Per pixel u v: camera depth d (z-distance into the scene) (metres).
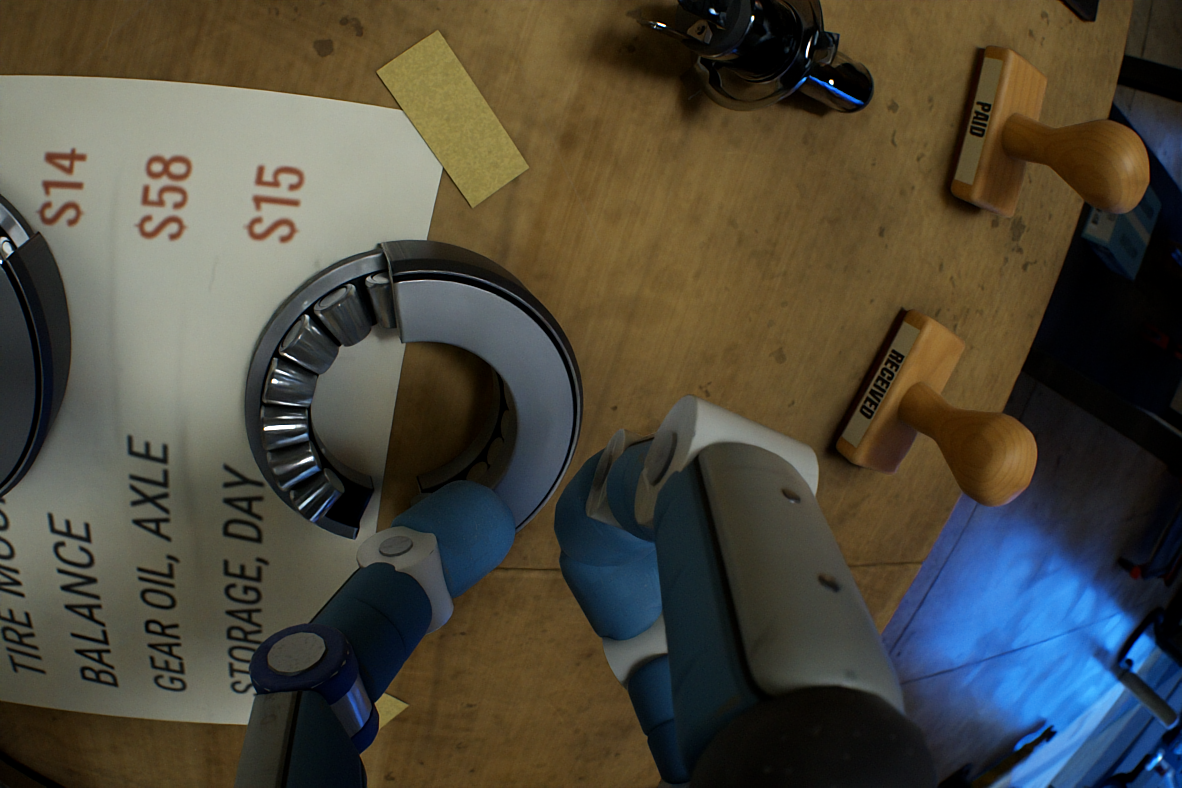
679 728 0.054
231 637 0.212
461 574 0.139
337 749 0.089
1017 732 3.914
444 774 0.282
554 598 0.256
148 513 0.183
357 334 0.169
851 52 0.201
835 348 0.253
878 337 0.259
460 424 0.210
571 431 0.195
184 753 0.226
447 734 0.270
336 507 0.199
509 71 0.170
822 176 0.218
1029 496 2.301
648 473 0.093
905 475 0.305
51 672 0.189
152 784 0.228
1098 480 2.567
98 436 0.167
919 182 0.234
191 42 0.136
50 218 0.138
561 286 0.203
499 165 0.179
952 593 2.361
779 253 0.225
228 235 0.161
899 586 0.348
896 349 0.253
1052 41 0.230
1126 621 4.047
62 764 0.207
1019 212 0.262
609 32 0.174
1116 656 4.446
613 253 0.204
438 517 0.141
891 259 0.245
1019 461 0.207
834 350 0.253
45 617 0.181
